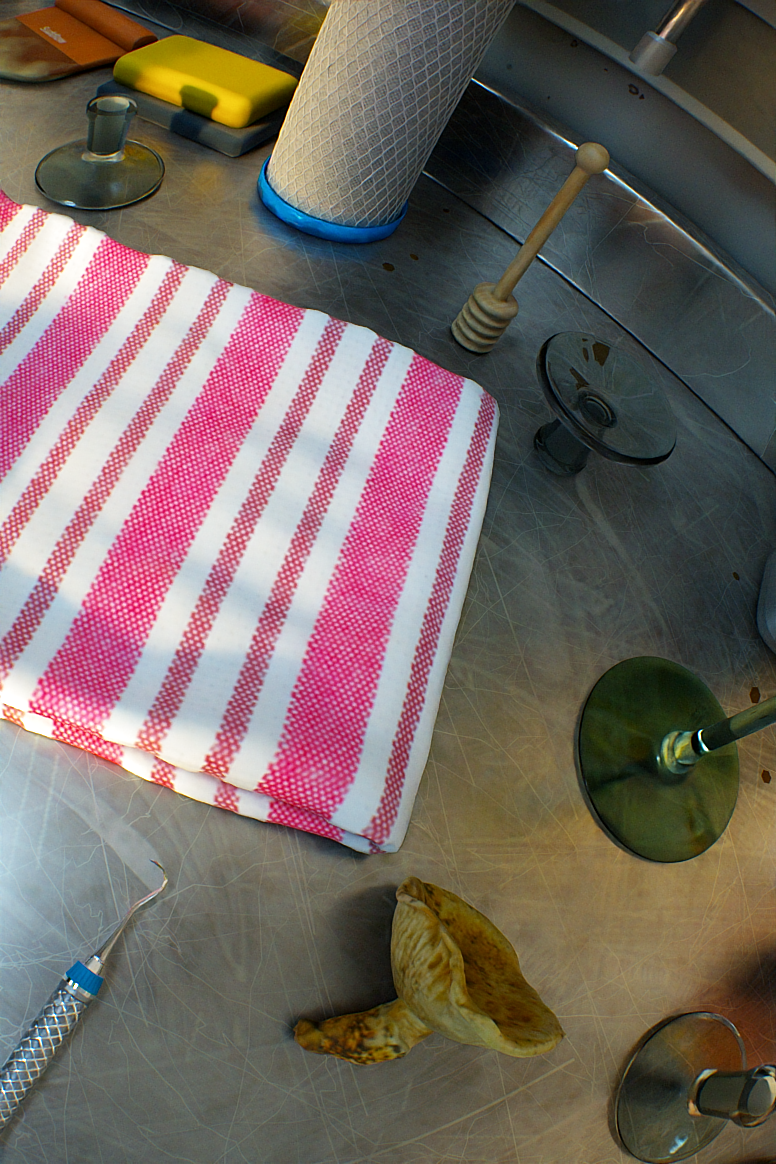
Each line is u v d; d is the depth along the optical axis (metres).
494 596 0.257
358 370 0.252
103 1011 0.155
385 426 0.253
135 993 0.161
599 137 0.316
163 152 0.304
